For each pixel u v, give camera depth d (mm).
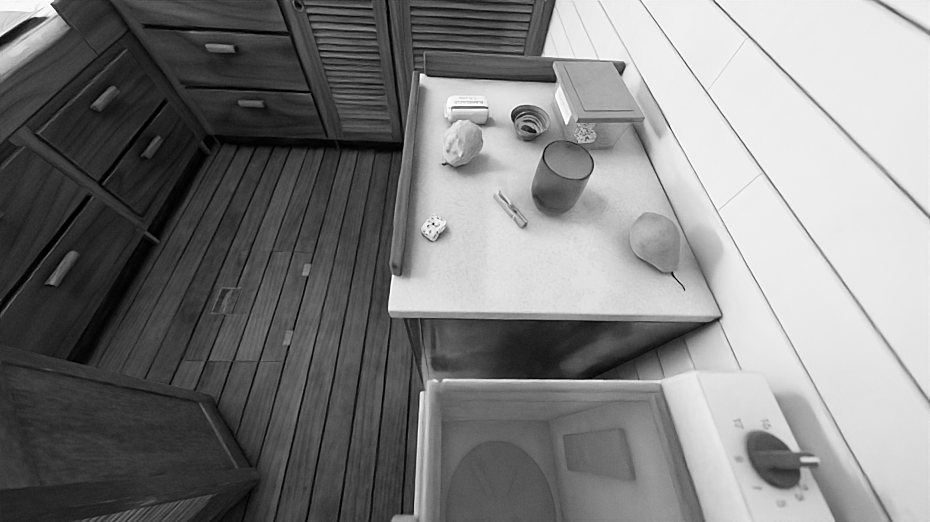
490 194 489
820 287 300
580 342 496
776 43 344
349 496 983
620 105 501
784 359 331
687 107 470
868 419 265
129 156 1243
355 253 1440
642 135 577
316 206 1570
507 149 545
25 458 477
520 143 555
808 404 308
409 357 1211
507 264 424
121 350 1172
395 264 382
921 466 235
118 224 1206
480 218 463
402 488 1001
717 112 419
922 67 238
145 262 1364
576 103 501
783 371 332
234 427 1063
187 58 1323
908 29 246
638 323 423
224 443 958
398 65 1233
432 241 437
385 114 1547
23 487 449
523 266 424
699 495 299
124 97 1220
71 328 1059
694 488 306
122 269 1286
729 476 269
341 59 1336
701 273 432
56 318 1017
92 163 1113
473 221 459
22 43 956
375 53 1319
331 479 1003
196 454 824
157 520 690
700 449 299
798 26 323
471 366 636
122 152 1234
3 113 898
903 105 248
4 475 440
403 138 1689
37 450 506
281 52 1304
